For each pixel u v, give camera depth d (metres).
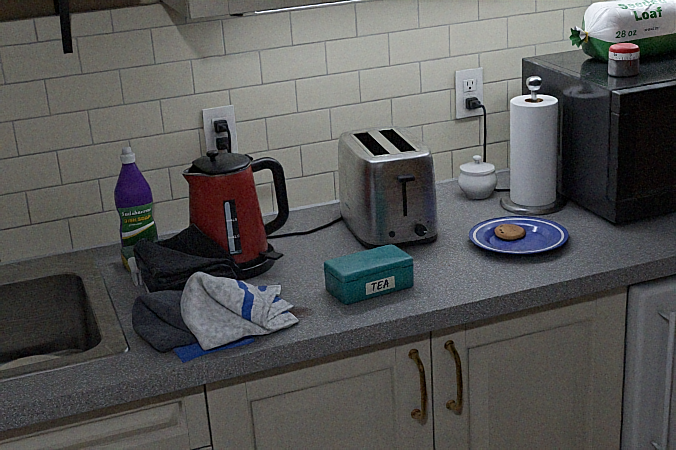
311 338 1.741
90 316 1.956
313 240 2.151
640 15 2.203
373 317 1.800
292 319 1.788
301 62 2.222
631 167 2.064
